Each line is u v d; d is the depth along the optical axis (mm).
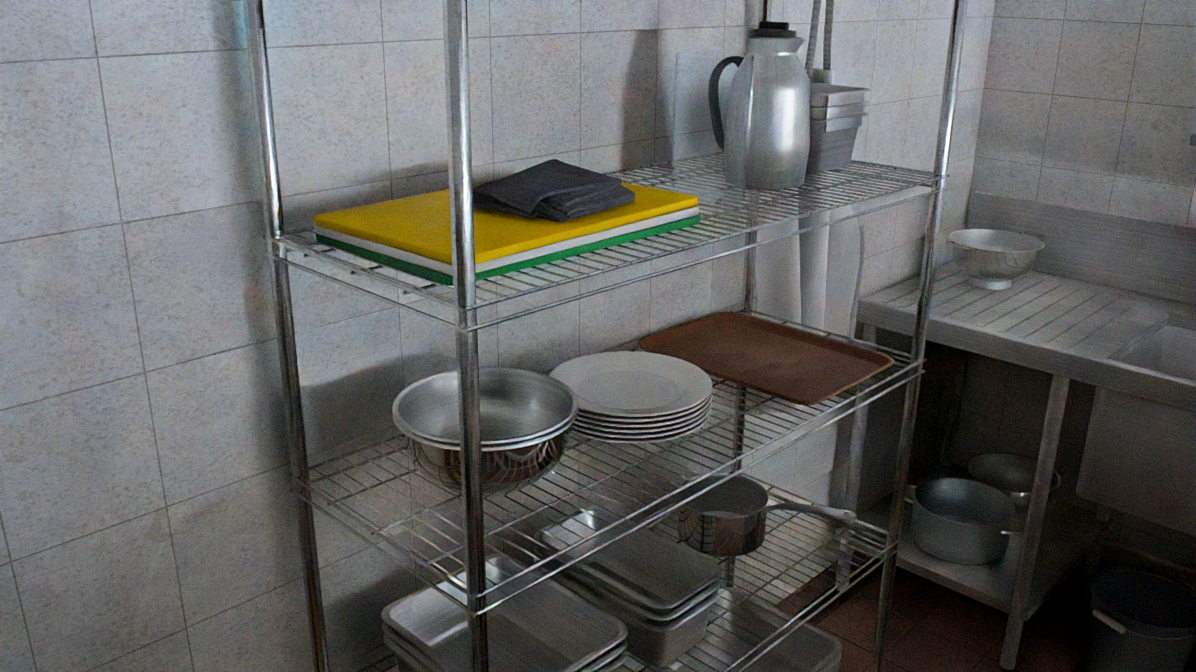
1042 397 2968
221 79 1269
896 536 2046
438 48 1495
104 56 1161
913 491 3008
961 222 2985
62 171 1159
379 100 1445
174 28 1211
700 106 1970
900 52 2479
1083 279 2780
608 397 1598
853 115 1784
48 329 1192
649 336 2035
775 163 1626
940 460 3182
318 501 1543
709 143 2020
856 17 2296
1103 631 2426
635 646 1670
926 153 2712
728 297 2202
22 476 1211
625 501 2116
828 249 2385
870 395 2631
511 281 1722
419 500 1694
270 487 1474
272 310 1404
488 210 1320
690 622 1668
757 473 2482
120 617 1351
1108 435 2231
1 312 1149
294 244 1298
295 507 1515
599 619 1568
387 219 1268
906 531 2789
